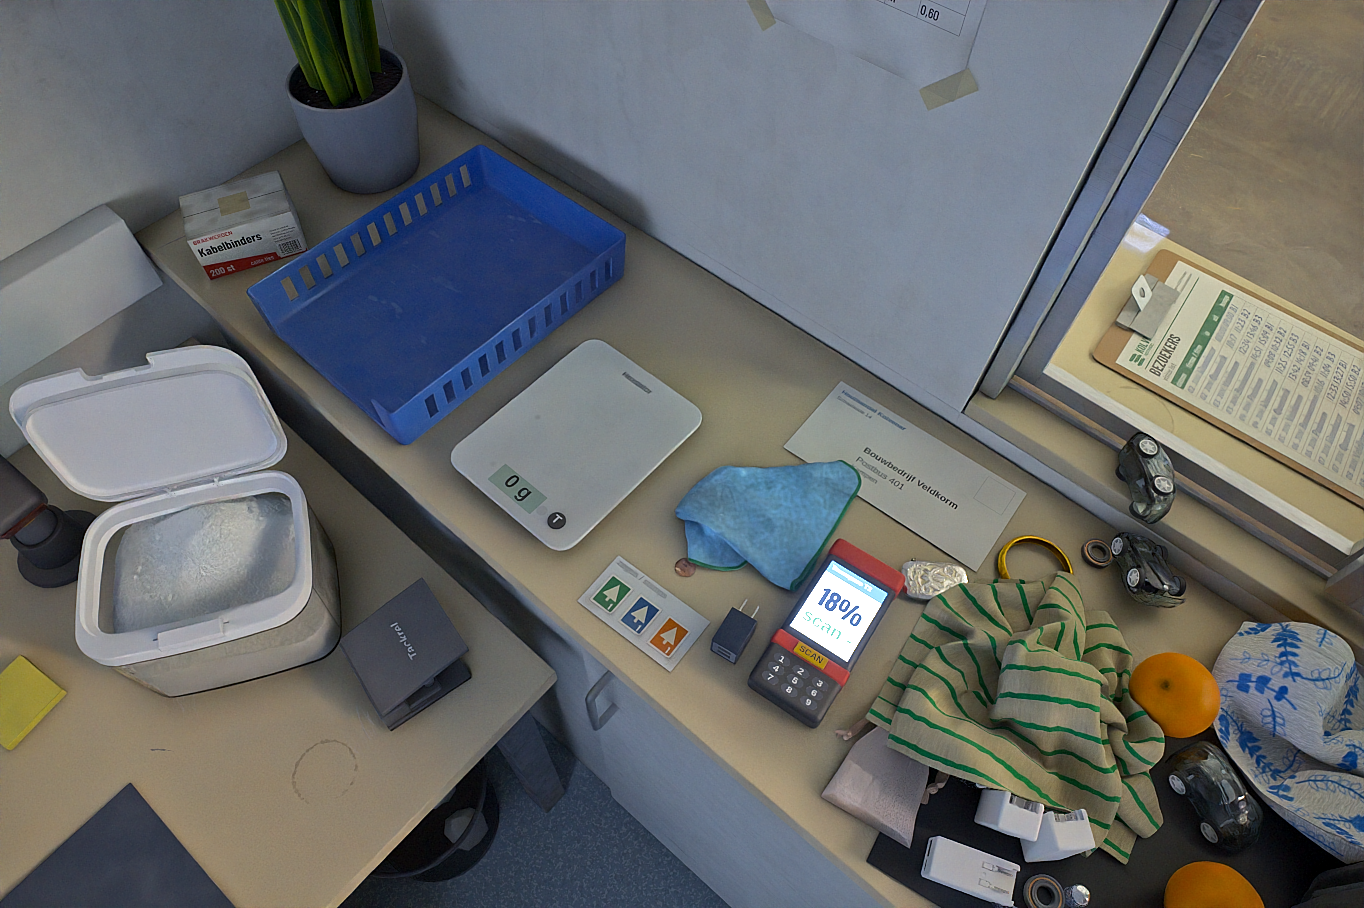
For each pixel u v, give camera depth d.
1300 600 0.758
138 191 1.018
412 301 0.980
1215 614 0.793
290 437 1.100
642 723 0.891
